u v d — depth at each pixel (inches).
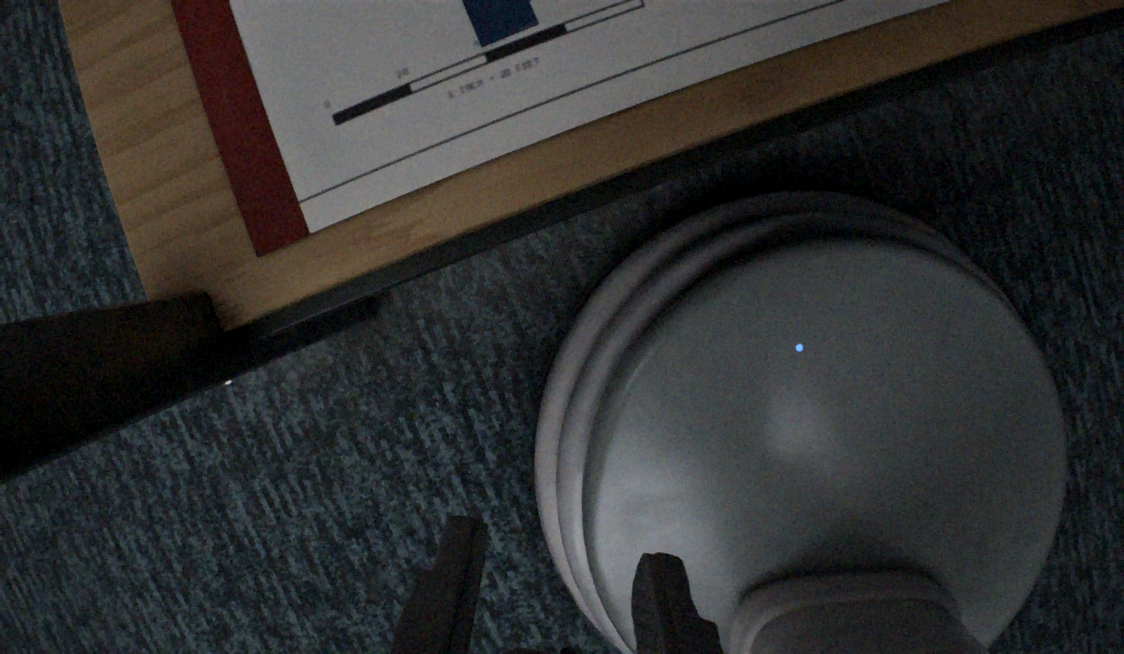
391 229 14.54
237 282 14.64
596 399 22.06
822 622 18.73
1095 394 27.68
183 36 14.05
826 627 18.45
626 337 21.93
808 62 14.21
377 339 27.52
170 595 28.55
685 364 20.38
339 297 15.54
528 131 14.26
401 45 14.10
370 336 27.51
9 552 28.46
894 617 18.57
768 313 20.24
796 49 14.18
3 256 27.22
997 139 26.72
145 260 14.60
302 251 14.58
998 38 14.13
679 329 20.30
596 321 23.91
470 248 15.44
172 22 14.13
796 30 14.05
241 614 28.60
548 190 14.47
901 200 26.98
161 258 14.60
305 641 28.69
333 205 14.40
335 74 14.15
